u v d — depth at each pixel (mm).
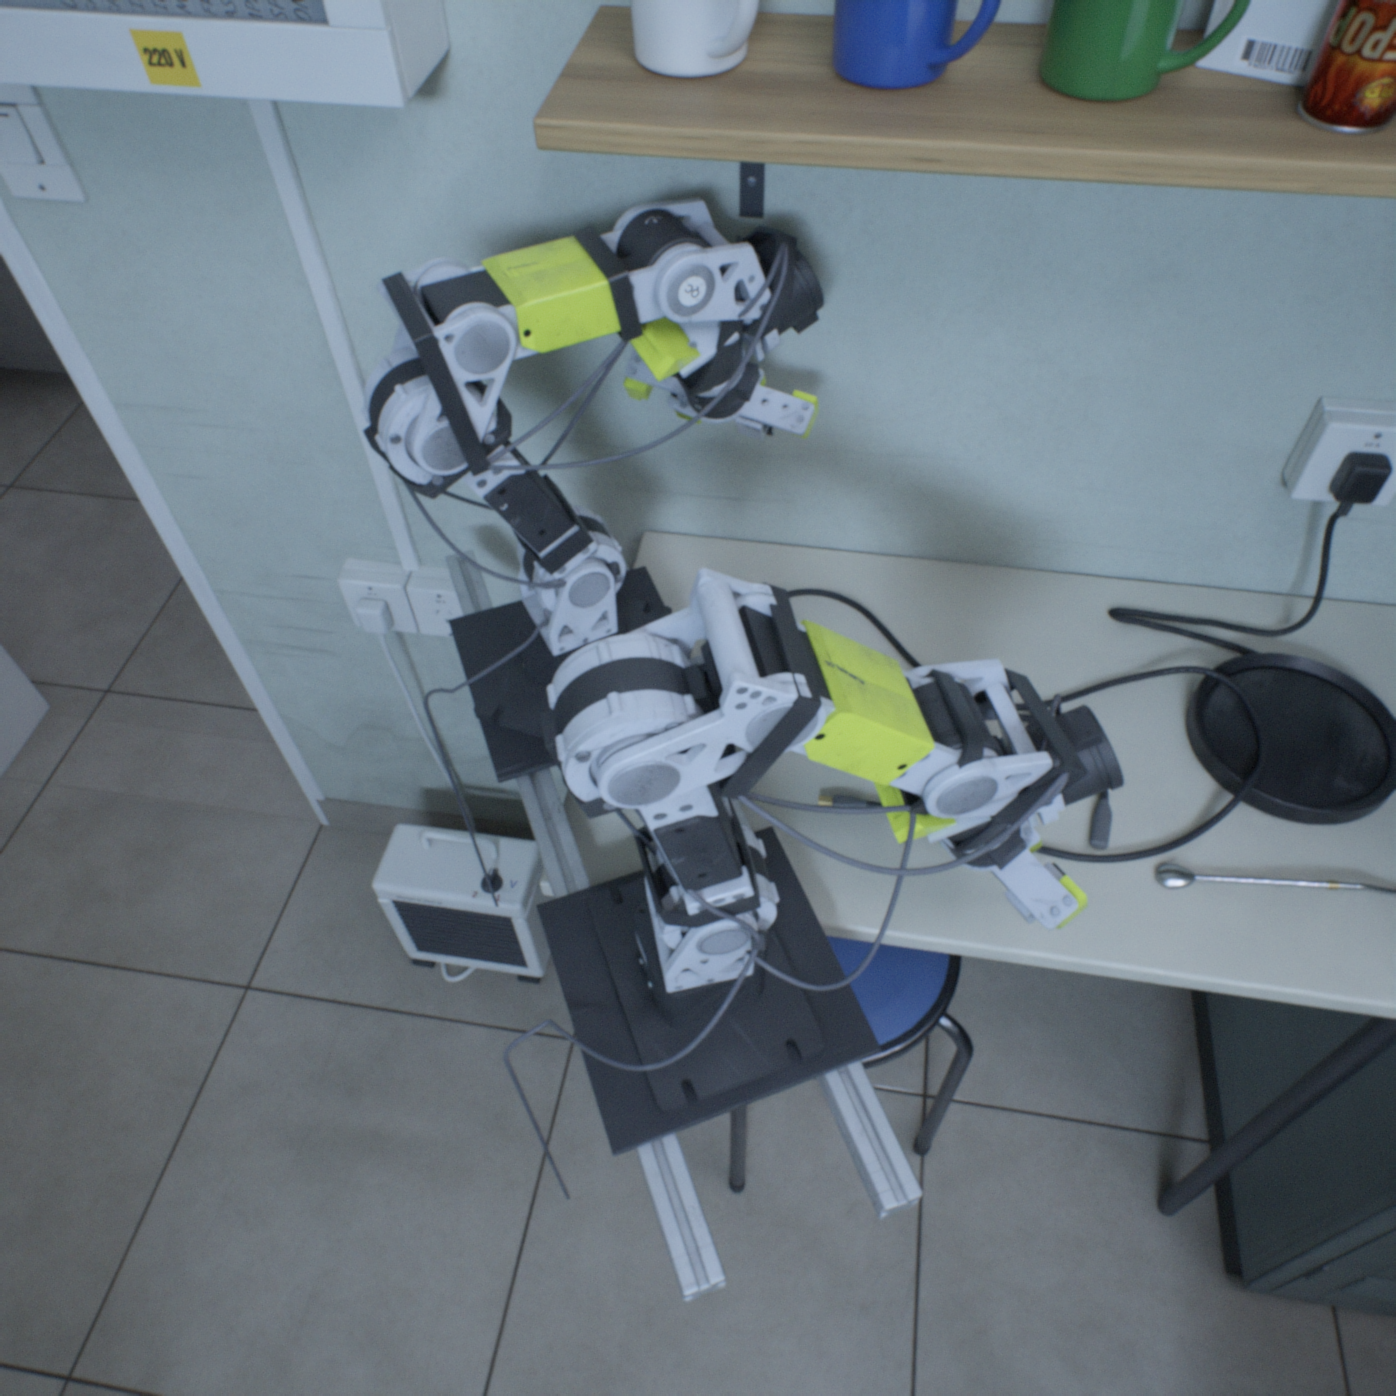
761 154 667
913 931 881
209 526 1310
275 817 1866
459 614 1298
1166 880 897
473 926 1552
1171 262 868
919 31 660
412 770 1675
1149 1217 1445
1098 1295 1389
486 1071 1583
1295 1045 1278
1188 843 927
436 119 877
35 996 1671
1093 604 1103
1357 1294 1258
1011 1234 1435
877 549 1158
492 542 1249
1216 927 878
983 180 842
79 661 2099
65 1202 1484
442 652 1428
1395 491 952
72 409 2603
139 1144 1529
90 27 758
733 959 724
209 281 1035
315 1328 1383
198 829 1854
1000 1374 1337
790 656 531
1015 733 645
